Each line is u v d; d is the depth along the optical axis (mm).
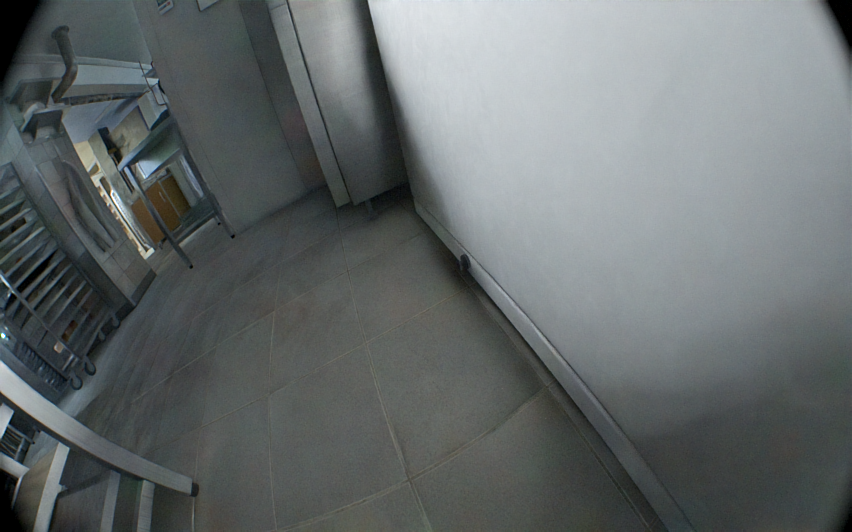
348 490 333
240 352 599
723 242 85
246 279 892
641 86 100
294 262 878
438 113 387
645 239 147
